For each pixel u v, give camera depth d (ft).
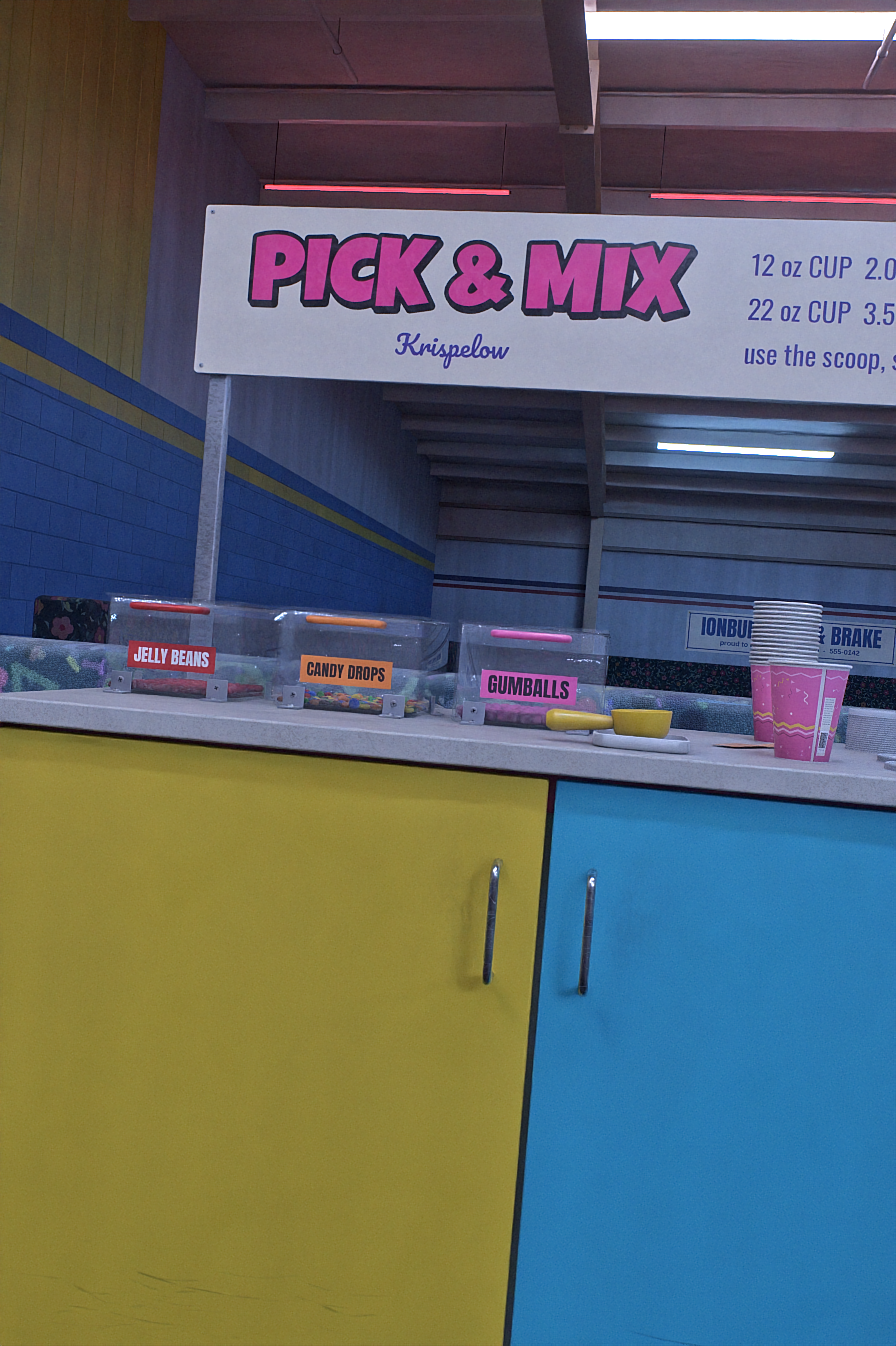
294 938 4.215
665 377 5.650
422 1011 4.148
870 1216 3.927
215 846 4.257
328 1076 4.199
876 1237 3.924
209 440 6.031
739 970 3.987
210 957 4.262
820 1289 3.951
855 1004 3.931
